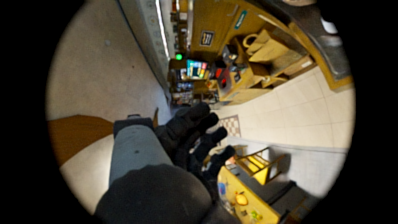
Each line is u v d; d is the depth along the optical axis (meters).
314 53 0.149
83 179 0.327
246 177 1.712
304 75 0.624
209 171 0.113
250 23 0.595
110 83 1.022
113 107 1.100
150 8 1.395
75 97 0.444
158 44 2.706
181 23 2.079
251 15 0.511
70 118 0.350
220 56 1.111
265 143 1.302
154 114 3.194
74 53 0.352
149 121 0.059
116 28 0.884
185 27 2.243
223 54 0.883
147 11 1.462
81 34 0.356
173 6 1.399
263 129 1.384
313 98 0.550
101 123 0.759
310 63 0.466
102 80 0.846
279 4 0.190
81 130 0.457
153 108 3.134
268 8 0.255
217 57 1.130
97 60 0.699
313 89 0.541
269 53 0.516
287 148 0.856
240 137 2.157
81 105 0.521
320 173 0.336
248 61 0.669
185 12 1.739
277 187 0.833
